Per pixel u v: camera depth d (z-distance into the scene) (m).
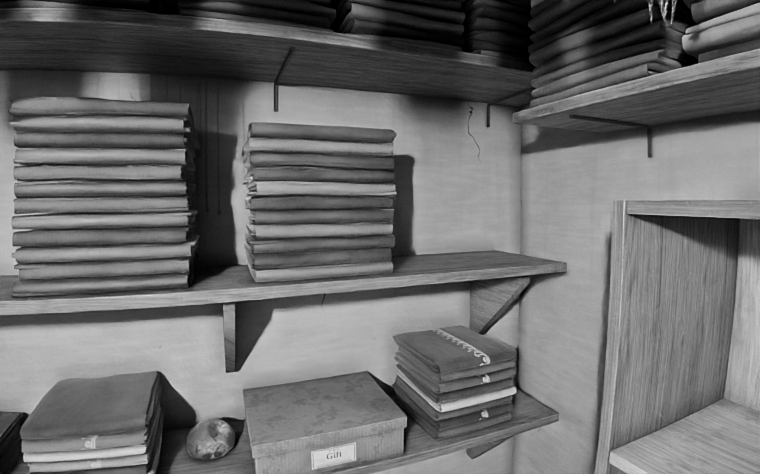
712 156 0.718
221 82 0.914
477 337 1.049
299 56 0.781
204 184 0.911
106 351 0.847
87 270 0.621
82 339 0.828
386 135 0.792
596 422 0.974
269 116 0.956
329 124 1.010
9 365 0.772
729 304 0.666
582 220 1.022
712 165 0.718
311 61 0.811
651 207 0.510
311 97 0.991
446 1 0.823
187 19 0.630
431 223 1.127
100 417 0.658
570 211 1.058
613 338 0.561
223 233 0.930
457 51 0.812
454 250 1.157
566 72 0.734
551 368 1.125
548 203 1.130
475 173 1.172
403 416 0.828
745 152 0.660
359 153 0.789
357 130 0.770
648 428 0.595
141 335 0.874
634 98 0.609
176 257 0.700
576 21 0.709
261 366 0.974
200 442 0.790
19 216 0.590
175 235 0.672
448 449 0.861
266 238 0.735
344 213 0.777
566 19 0.716
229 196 0.932
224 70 0.855
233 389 0.952
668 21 0.560
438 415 0.880
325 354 1.032
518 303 1.250
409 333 1.079
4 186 0.761
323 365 1.031
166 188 0.665
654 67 0.568
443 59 0.803
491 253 1.131
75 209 0.617
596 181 0.979
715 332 0.653
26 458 0.586
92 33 0.619
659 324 0.587
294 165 0.748
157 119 0.650
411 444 0.867
